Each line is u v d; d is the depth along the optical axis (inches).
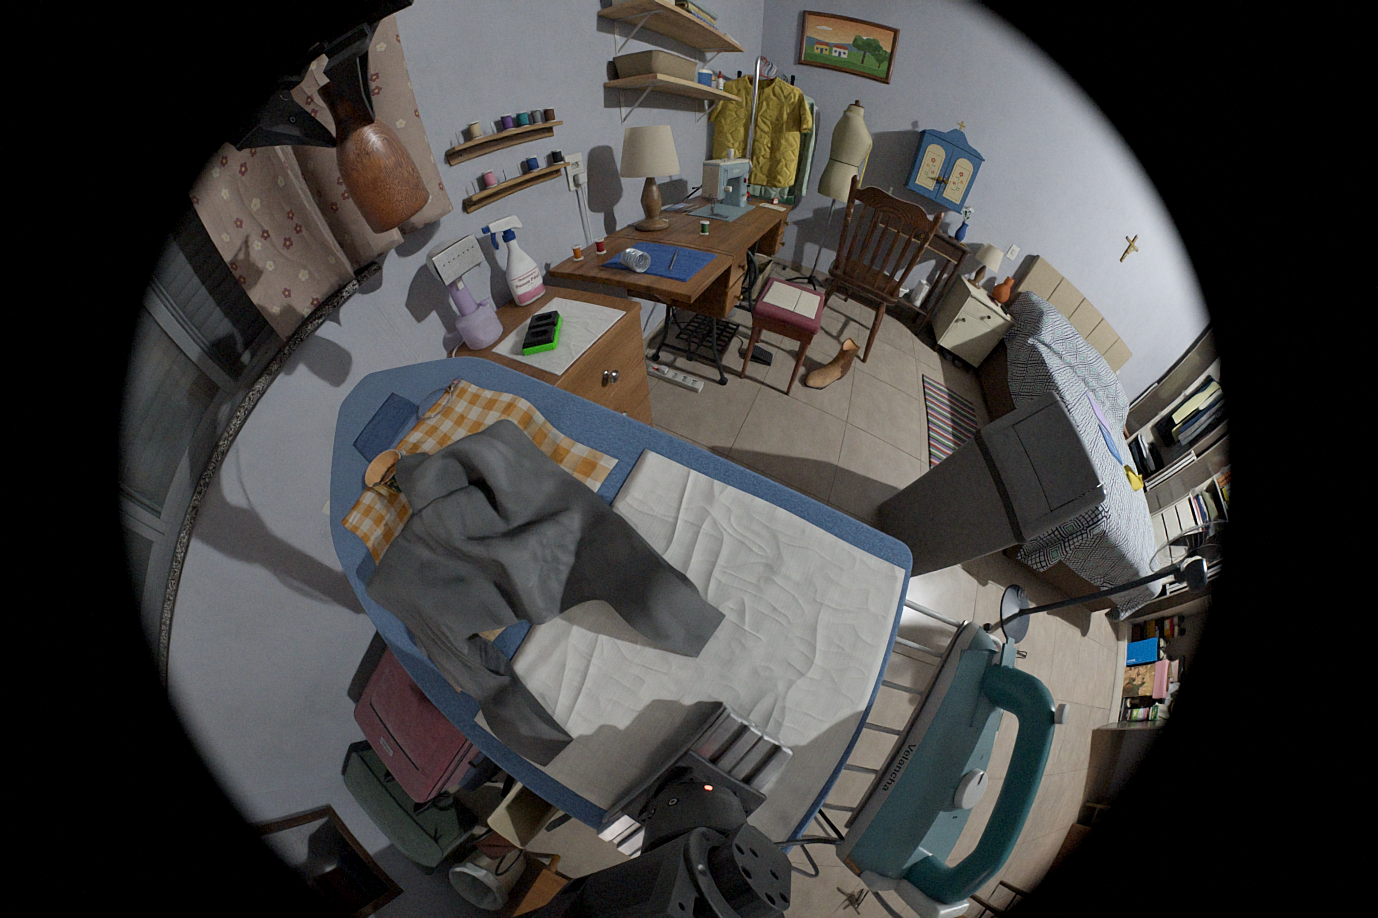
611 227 35.21
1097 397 27.84
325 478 15.38
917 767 4.59
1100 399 27.17
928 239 32.18
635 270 24.62
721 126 35.65
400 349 18.93
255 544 8.74
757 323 45.95
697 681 7.31
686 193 45.32
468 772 18.46
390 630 7.42
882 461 48.84
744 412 54.23
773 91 25.61
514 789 16.33
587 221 30.00
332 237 8.07
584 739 6.34
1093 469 10.65
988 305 44.84
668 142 21.62
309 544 14.36
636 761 6.04
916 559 33.57
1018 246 33.38
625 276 25.23
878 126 33.80
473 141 12.10
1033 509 15.99
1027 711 2.79
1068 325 28.87
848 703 6.55
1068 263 23.61
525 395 12.66
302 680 11.62
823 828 6.28
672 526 9.63
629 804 4.47
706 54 21.34
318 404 13.20
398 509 9.87
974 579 36.34
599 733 6.47
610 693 7.12
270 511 10.25
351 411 13.24
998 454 20.21
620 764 5.97
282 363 8.82
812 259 78.84
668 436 11.43
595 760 6.00
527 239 25.20
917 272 61.58
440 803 17.79
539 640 7.81
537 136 17.09
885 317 73.69
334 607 17.26
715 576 8.84
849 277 50.35
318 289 8.51
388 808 11.25
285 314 6.99
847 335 67.23
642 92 21.41
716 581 8.76
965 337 56.25
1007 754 16.94
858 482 46.91
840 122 31.56
